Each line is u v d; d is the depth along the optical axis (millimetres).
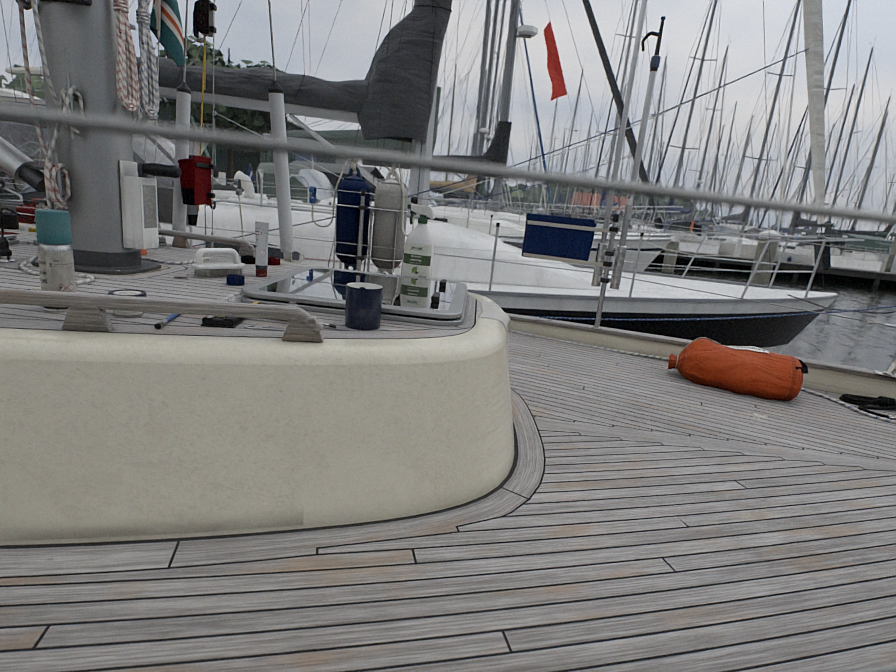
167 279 1444
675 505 1178
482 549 958
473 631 771
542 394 1813
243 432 924
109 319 935
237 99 5818
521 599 845
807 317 5862
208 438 909
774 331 5724
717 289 5789
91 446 865
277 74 5723
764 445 1568
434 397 1045
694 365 2084
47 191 1391
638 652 764
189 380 894
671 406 1825
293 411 946
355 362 976
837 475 1416
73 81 1353
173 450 895
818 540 1098
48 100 1379
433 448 1052
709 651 779
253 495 936
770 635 823
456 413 1075
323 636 736
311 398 955
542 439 1451
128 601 762
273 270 1785
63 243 996
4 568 799
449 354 1060
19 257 1545
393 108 5573
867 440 1694
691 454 1453
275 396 935
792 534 1110
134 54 1372
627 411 1733
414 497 1040
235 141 170
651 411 1756
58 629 704
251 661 686
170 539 900
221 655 690
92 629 709
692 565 974
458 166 187
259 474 936
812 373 2227
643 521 1102
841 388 2190
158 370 881
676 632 809
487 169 189
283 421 942
